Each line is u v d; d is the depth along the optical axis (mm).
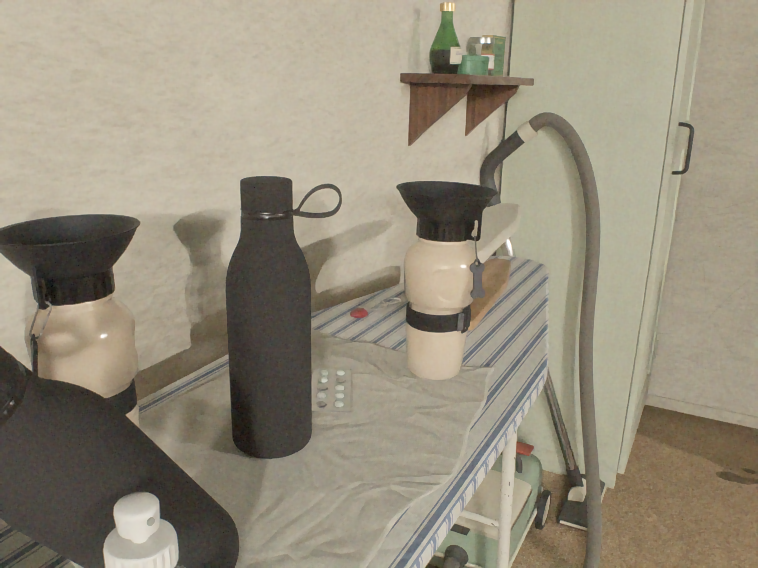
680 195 2340
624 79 1724
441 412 682
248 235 541
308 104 1047
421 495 541
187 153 828
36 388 283
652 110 1712
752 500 1977
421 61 1389
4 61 597
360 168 1229
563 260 1923
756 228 2252
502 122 1945
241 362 561
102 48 690
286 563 461
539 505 1793
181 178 826
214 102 856
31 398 278
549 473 2107
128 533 294
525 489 1695
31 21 614
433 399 709
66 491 291
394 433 639
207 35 824
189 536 370
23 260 456
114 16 696
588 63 1756
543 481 2063
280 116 987
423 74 1284
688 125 1712
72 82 665
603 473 2030
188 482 382
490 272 1138
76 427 295
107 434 309
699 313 2409
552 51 1790
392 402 700
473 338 883
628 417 1952
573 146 1677
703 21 2119
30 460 280
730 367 2405
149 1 735
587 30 1735
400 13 1272
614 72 1731
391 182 1354
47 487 286
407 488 551
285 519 509
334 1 1064
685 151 2253
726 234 2301
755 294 2305
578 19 1739
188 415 661
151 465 339
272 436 576
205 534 386
